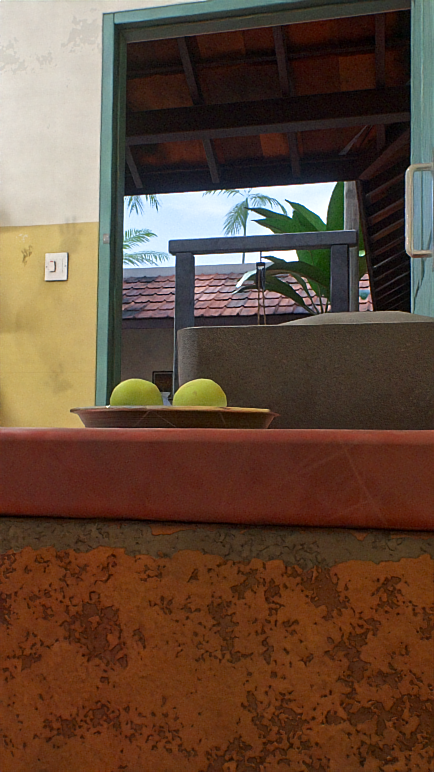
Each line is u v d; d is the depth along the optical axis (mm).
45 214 2626
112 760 403
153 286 11477
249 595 392
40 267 2615
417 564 375
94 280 2566
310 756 380
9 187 2665
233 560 396
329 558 385
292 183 4476
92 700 407
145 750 399
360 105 3880
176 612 401
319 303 9911
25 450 422
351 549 382
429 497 371
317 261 8802
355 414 636
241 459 393
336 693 379
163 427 457
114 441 410
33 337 2602
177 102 4245
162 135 4139
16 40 2699
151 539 407
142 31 2645
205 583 398
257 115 4001
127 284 11774
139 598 406
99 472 411
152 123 4134
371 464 378
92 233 2581
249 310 9944
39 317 2602
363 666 377
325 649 382
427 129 1606
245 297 10442
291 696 384
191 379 672
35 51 2679
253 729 387
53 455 418
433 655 370
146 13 2593
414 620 373
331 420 640
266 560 392
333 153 4419
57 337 2581
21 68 2687
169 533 405
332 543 385
